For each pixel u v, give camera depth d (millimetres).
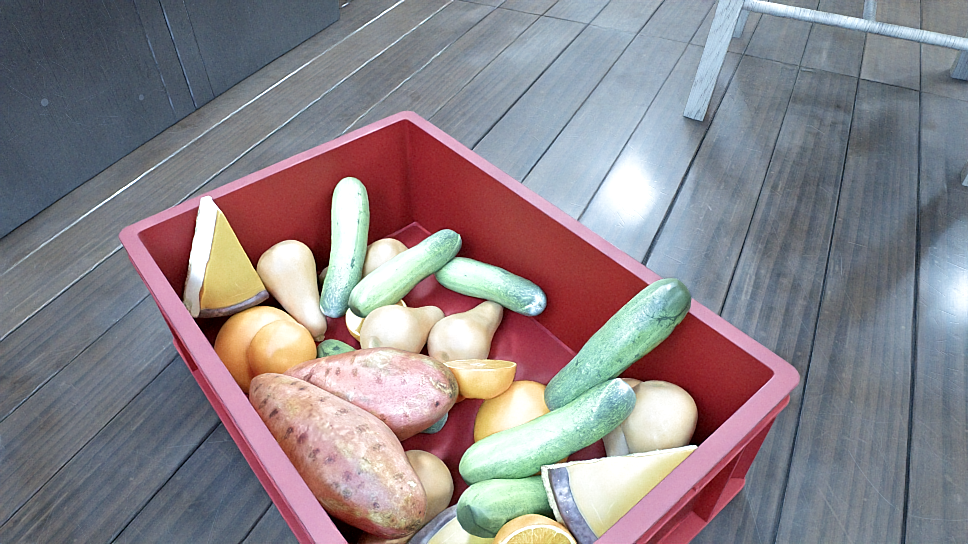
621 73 1244
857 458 649
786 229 907
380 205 856
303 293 743
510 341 759
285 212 764
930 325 775
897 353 745
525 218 700
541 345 754
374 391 577
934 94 1182
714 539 593
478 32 1388
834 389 710
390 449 513
